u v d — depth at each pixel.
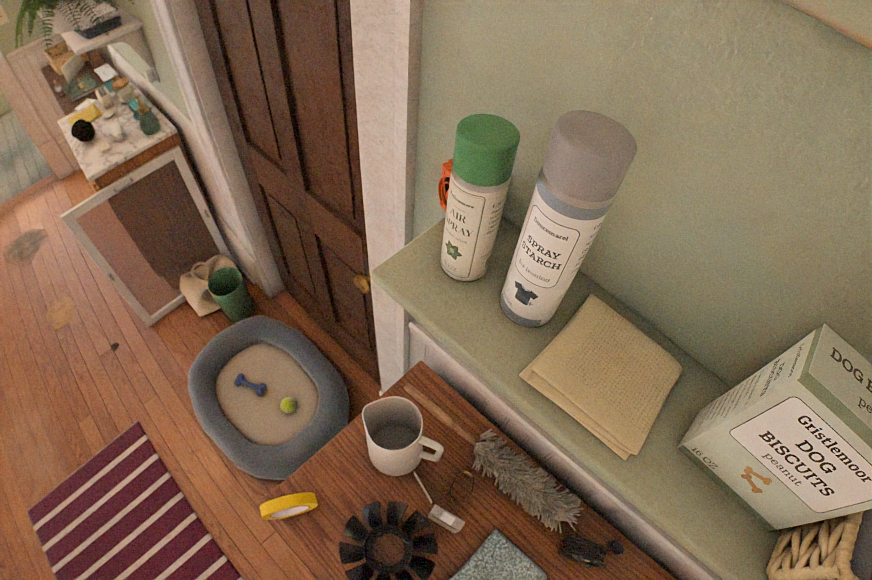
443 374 1.078
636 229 0.431
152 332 1.980
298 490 0.855
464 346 0.460
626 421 0.408
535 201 0.358
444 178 0.529
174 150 1.637
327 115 0.882
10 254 2.198
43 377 1.777
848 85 0.215
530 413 0.429
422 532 0.824
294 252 1.671
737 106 0.285
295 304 2.131
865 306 0.282
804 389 0.255
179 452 1.665
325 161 1.016
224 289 2.019
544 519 0.831
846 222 0.264
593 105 0.382
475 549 0.808
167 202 1.782
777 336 0.366
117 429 1.685
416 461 0.860
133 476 1.573
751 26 0.242
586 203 0.321
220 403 1.729
